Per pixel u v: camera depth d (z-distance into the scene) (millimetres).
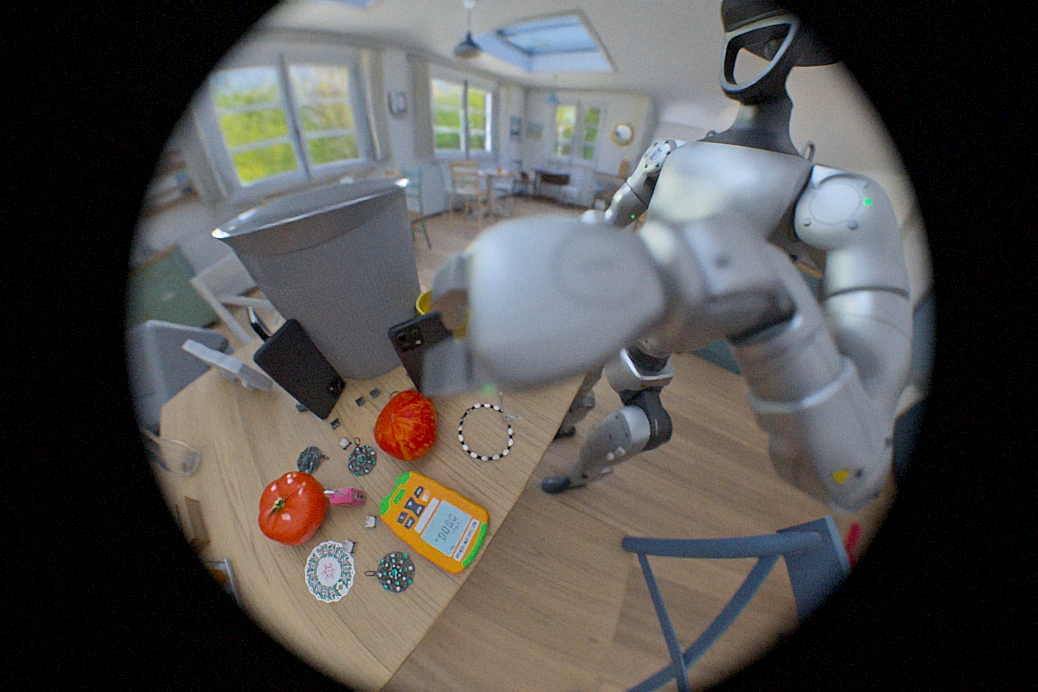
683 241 74
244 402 254
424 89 2090
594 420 1068
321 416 263
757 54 123
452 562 161
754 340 118
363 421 285
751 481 788
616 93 3024
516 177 4867
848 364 66
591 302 79
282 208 255
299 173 1584
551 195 4911
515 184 4960
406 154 2529
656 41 1295
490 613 267
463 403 332
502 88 3054
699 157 194
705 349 1375
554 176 4184
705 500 752
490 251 96
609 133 3528
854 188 73
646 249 86
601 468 461
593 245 88
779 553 128
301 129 1385
